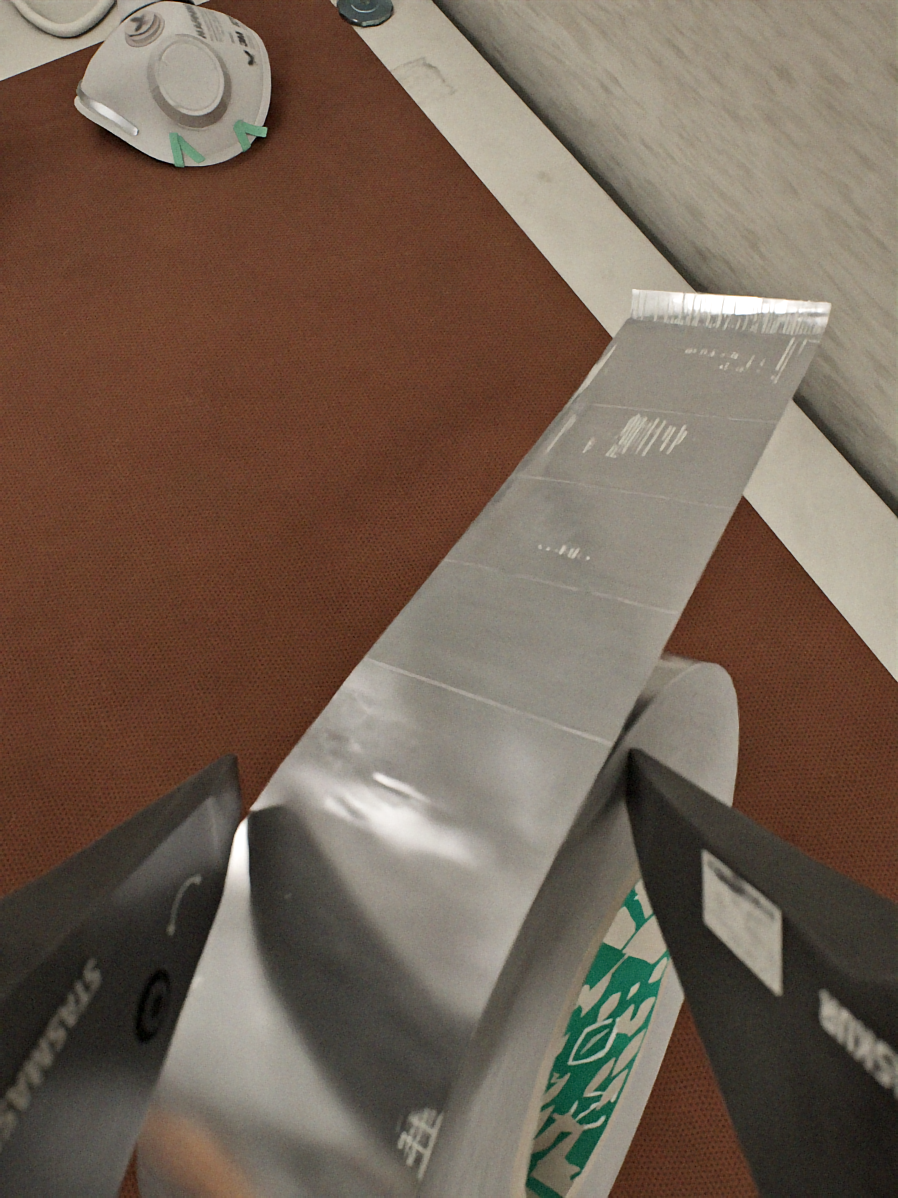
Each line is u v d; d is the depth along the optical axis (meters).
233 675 0.350
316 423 0.396
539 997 0.115
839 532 0.377
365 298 0.423
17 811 0.329
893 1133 0.064
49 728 0.342
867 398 0.381
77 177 0.454
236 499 0.381
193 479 0.385
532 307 0.422
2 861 0.322
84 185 0.452
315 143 0.464
